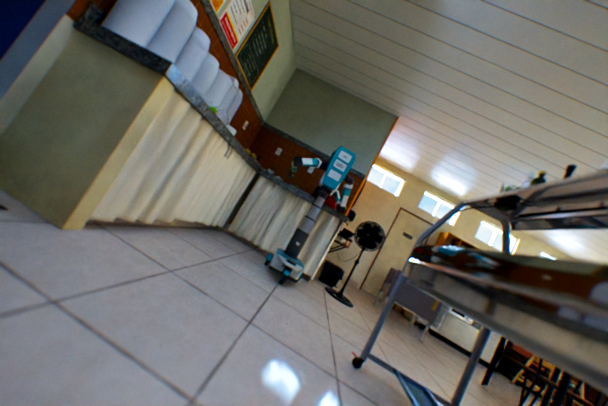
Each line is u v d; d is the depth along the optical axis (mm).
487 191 3953
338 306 2330
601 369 389
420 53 2315
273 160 3397
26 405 413
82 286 747
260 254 2654
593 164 2434
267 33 2482
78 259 861
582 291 468
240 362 810
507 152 2909
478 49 2003
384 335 2232
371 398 1049
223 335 901
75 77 1080
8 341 491
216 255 1770
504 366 4160
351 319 2133
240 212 2746
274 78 3125
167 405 543
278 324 1242
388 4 2052
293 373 913
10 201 976
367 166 3321
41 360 491
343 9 2315
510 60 1951
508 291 621
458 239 4457
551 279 535
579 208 919
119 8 1129
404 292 3075
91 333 610
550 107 2132
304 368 986
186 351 726
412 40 2235
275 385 797
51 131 1047
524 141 2624
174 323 816
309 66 3397
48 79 1086
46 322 573
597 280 454
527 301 561
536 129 2409
